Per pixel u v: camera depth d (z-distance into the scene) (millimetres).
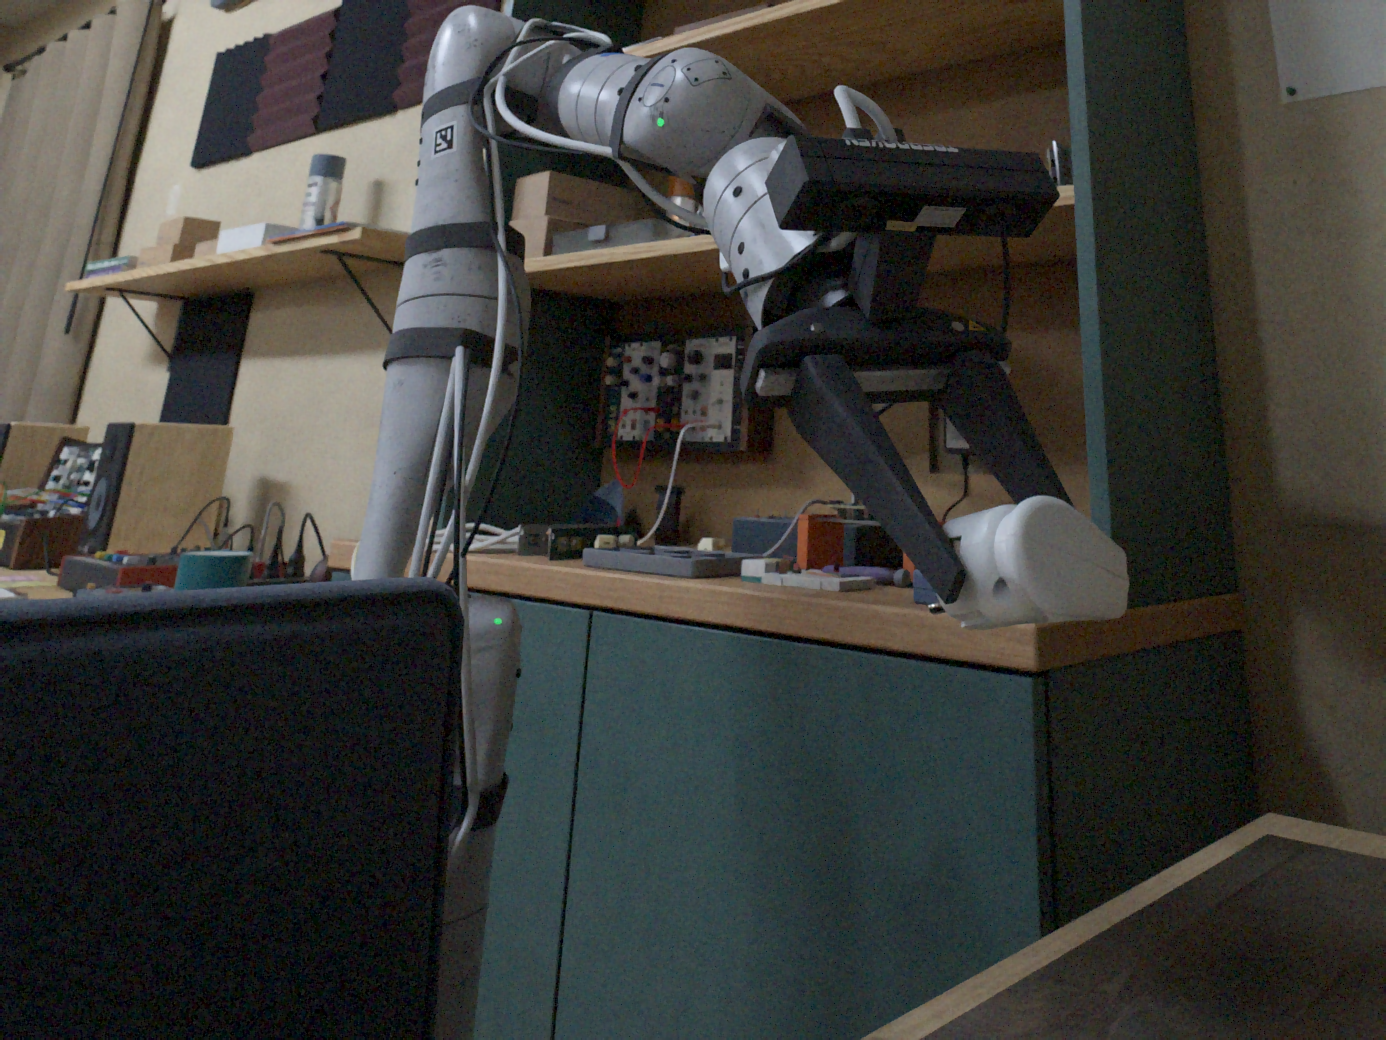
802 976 825
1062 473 1209
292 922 480
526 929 998
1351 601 1026
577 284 1574
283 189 2583
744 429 1438
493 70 863
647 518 1563
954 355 496
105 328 2990
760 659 927
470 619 694
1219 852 713
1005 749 781
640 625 1018
